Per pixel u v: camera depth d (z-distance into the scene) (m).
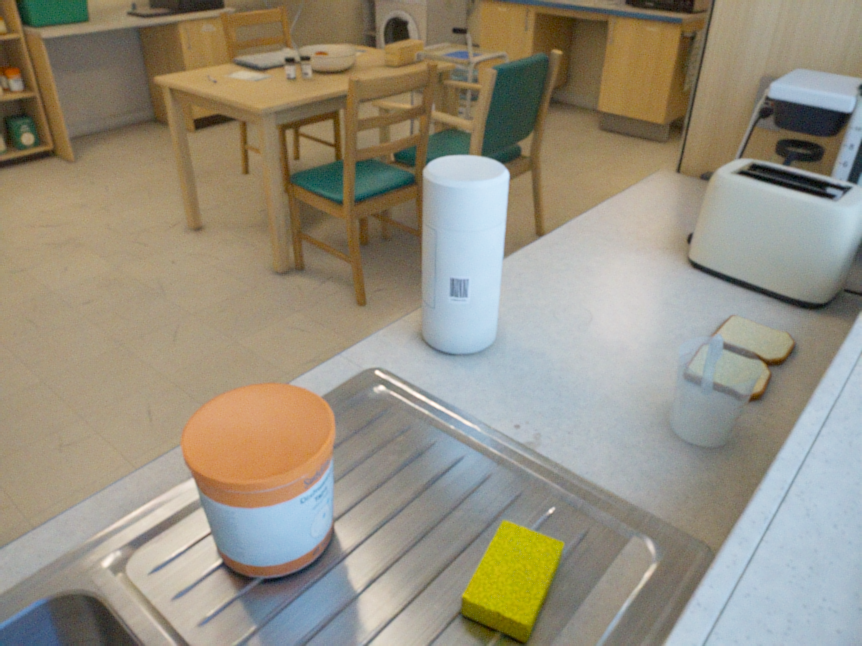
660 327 1.121
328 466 0.674
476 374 1.001
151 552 0.722
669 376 1.005
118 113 4.940
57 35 3.934
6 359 2.473
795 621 0.488
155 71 4.898
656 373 1.011
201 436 0.659
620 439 0.885
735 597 0.505
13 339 2.586
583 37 5.474
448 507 0.783
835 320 1.150
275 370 2.449
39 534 0.734
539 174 3.337
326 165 2.981
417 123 5.188
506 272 1.277
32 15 3.952
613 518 0.767
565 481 0.815
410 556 0.725
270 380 2.398
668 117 4.757
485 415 0.921
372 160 3.050
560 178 4.209
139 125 5.038
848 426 0.676
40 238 3.353
